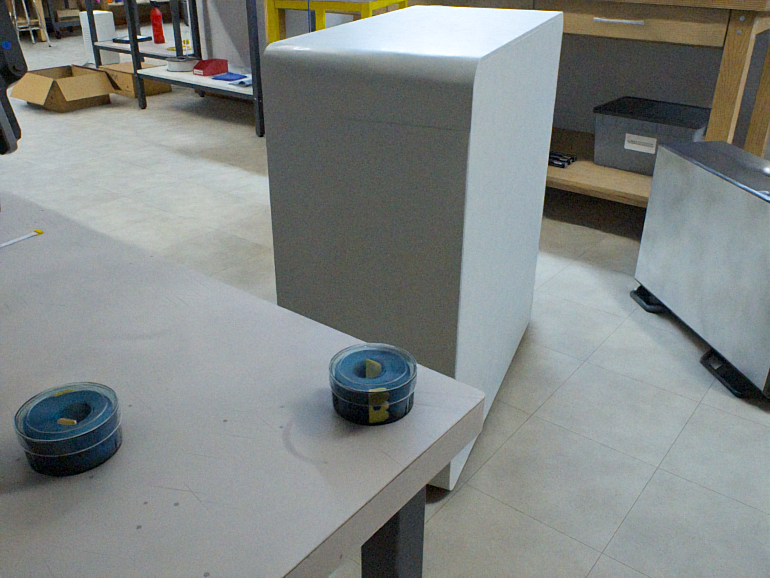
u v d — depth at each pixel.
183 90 5.160
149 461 0.452
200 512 0.413
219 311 0.629
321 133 1.208
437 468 0.487
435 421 0.490
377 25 1.445
